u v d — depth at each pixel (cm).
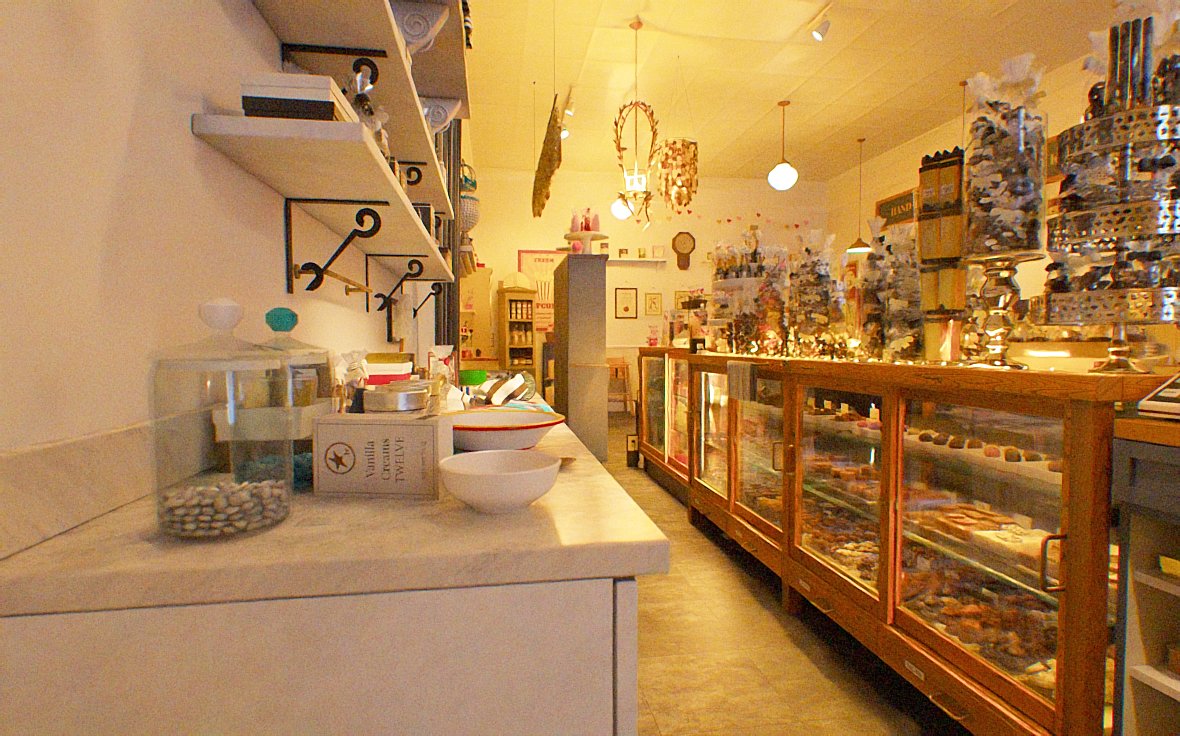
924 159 165.9
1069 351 152.7
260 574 45.3
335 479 64.1
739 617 232.9
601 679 49.8
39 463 49.6
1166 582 107.5
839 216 946.9
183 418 72.6
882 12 470.9
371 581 46.6
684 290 949.0
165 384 72.8
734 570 281.0
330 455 64.0
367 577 46.5
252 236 99.6
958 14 473.9
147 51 69.6
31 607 43.0
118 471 60.0
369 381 157.4
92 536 51.4
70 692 43.6
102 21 61.6
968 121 683.2
